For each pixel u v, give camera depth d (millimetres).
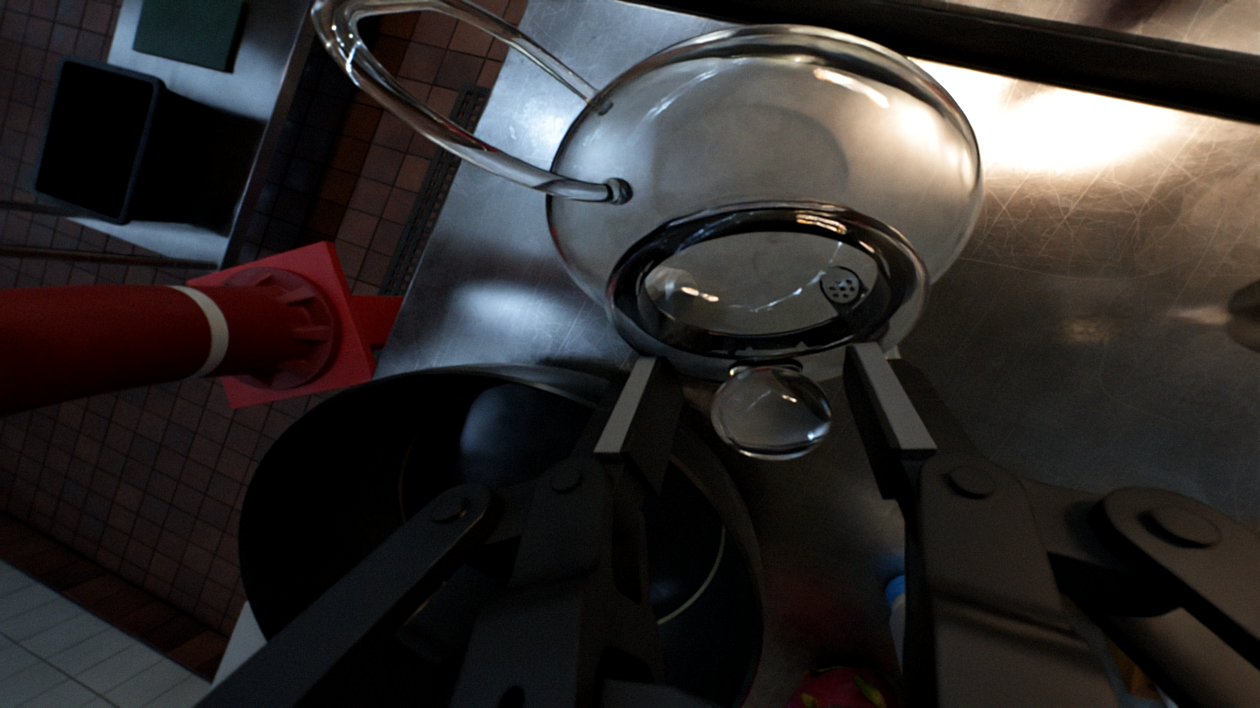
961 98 232
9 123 1683
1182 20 203
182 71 1138
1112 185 222
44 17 1605
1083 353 229
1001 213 232
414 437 311
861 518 259
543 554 52
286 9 1059
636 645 51
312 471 266
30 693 1335
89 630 1539
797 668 273
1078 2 211
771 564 272
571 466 66
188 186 1136
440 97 1304
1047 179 227
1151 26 206
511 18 1241
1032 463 238
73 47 1588
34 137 1662
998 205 232
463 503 61
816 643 269
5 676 1356
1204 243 216
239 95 1106
